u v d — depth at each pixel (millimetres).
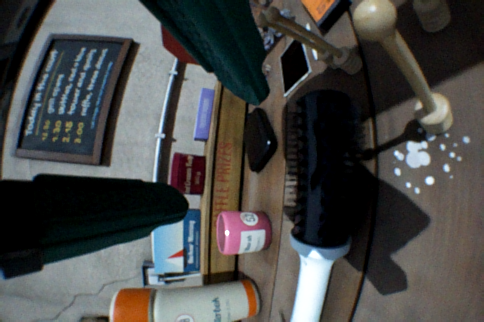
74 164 452
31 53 335
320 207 104
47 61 371
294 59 227
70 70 423
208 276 351
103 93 492
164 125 592
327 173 102
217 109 376
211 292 245
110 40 483
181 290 236
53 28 368
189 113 650
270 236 251
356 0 111
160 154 585
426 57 67
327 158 105
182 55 482
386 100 101
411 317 59
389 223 94
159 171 595
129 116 549
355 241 119
